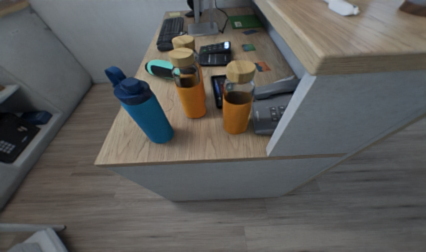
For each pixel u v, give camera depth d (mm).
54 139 1438
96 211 1036
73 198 1096
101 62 1742
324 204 995
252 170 538
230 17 1142
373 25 199
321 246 866
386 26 196
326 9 245
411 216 932
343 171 1121
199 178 603
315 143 375
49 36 1412
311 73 182
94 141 1400
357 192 1030
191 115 524
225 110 413
